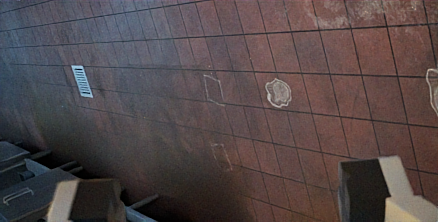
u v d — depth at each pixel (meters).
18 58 5.646
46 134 5.779
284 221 2.814
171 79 3.245
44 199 4.418
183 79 3.134
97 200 0.158
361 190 0.153
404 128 1.996
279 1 2.288
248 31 2.518
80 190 0.162
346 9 2.020
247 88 2.675
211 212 3.415
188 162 3.431
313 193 2.546
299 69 2.333
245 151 2.879
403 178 0.154
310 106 2.358
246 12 2.483
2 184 5.788
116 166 4.459
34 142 6.300
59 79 4.849
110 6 3.555
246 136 2.824
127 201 4.534
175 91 3.256
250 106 2.706
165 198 3.901
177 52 3.084
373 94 2.057
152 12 3.153
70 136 5.152
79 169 5.171
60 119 5.224
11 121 6.847
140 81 3.582
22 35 5.269
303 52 2.278
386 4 1.875
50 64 4.904
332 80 2.201
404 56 1.889
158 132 3.629
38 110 5.716
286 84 2.434
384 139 2.090
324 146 2.374
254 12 2.439
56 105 5.174
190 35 2.918
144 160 3.971
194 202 3.556
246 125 2.790
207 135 3.135
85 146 4.905
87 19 3.918
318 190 2.510
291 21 2.272
